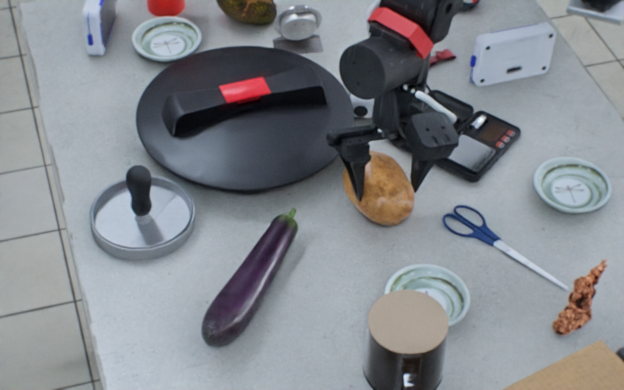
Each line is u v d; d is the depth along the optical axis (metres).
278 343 1.297
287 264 1.380
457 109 1.582
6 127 2.721
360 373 1.272
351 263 1.384
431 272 1.354
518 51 1.595
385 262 1.386
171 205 1.432
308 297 1.345
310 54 1.659
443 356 1.205
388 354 1.175
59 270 2.419
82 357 2.265
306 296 1.346
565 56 1.673
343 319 1.324
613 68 2.941
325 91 1.531
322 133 1.474
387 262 1.386
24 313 2.337
